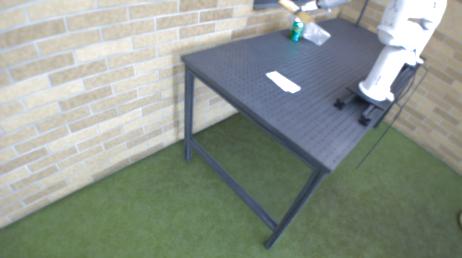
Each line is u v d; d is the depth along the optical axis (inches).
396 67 33.12
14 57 27.80
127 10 35.36
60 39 31.00
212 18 47.87
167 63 47.01
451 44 61.70
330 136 31.12
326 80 42.36
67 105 37.52
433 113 73.00
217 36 51.82
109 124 45.97
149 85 47.19
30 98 32.46
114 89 42.22
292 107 34.63
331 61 48.92
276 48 49.29
